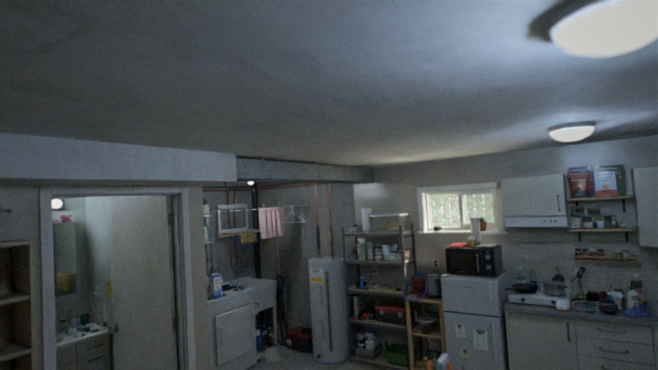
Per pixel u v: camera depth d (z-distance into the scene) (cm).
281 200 561.8
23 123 157.2
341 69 115.6
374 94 145.2
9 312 198.2
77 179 197.1
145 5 73.6
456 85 140.0
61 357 328.0
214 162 265.4
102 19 77.9
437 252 430.1
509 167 388.3
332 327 455.4
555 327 315.2
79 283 384.8
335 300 458.2
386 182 466.0
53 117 150.6
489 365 342.8
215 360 412.5
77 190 229.4
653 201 300.5
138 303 308.3
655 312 294.4
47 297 213.3
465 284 354.7
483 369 345.7
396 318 427.8
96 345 350.7
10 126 160.9
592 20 80.7
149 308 300.3
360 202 486.6
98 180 209.5
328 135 227.7
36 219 212.9
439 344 420.2
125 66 103.2
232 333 429.9
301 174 349.4
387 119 192.2
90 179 201.2
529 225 351.0
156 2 72.8
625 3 76.4
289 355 487.3
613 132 290.7
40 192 214.3
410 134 242.2
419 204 440.8
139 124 170.8
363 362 444.6
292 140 237.7
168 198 291.0
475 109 181.8
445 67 119.6
